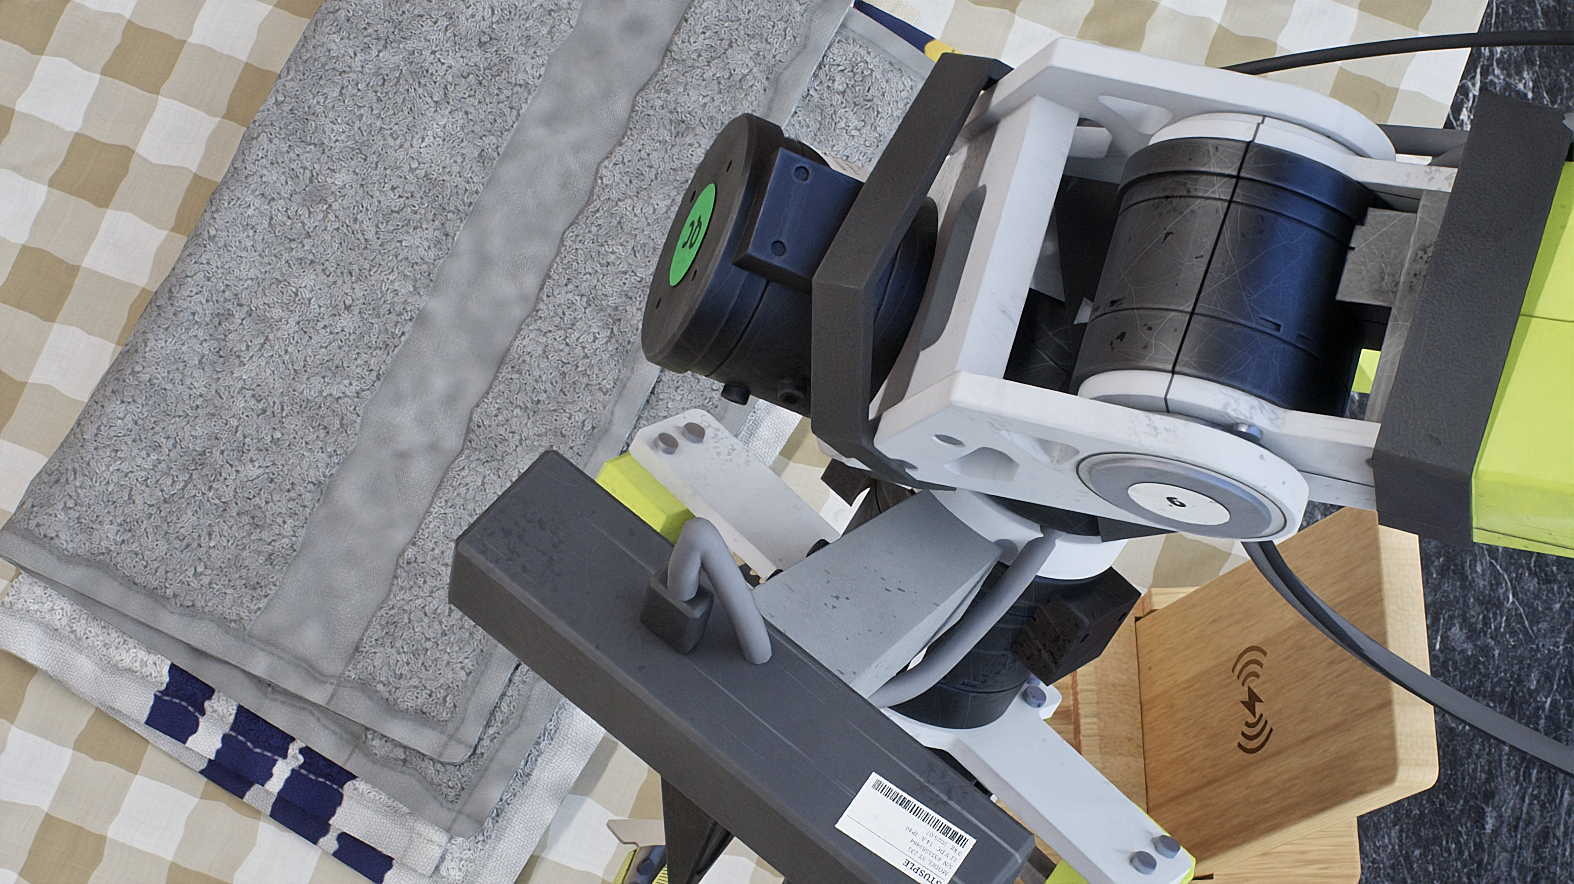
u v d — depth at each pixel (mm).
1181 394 668
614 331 1010
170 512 993
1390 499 674
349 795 985
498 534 680
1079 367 688
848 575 717
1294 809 905
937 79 726
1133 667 991
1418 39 718
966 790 672
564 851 995
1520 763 1005
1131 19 1069
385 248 1016
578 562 680
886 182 716
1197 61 1065
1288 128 687
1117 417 670
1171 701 972
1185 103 694
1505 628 1016
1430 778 863
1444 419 653
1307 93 687
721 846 854
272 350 1007
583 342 1009
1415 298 671
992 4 1070
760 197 720
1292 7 1070
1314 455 676
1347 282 680
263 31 1065
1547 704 1010
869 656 696
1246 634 935
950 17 1068
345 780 985
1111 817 800
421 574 989
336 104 1024
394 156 1022
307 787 986
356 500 995
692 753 672
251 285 1012
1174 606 975
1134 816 805
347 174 1020
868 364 709
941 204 747
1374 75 1064
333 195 1018
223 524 992
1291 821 906
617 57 1034
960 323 702
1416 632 872
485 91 1030
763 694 674
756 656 674
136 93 1059
